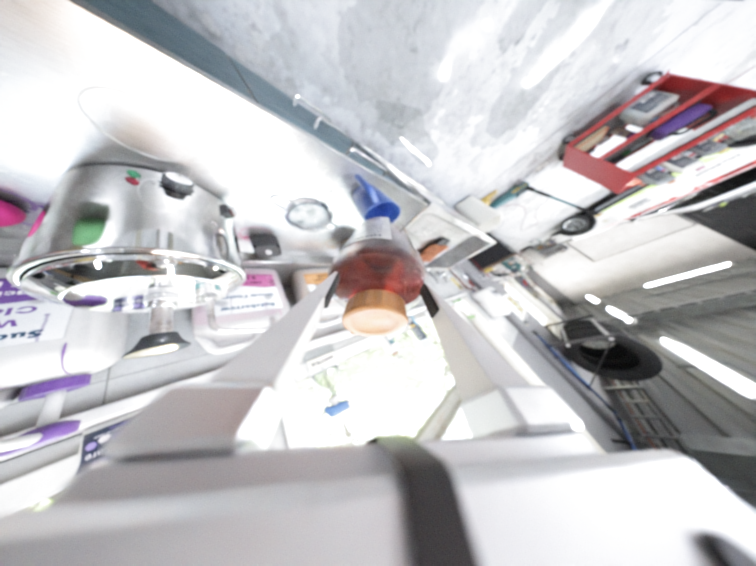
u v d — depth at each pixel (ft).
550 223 15.969
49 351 0.781
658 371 5.141
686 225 18.322
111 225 0.602
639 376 5.353
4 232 0.865
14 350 0.739
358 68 2.432
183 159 0.860
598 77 3.952
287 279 2.114
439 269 5.421
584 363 6.142
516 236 15.727
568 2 2.606
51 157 0.707
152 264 0.612
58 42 0.518
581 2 2.660
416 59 2.566
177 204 0.794
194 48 1.199
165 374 1.225
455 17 2.329
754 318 8.997
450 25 2.379
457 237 3.404
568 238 16.901
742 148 9.187
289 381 0.172
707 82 3.844
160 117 0.716
